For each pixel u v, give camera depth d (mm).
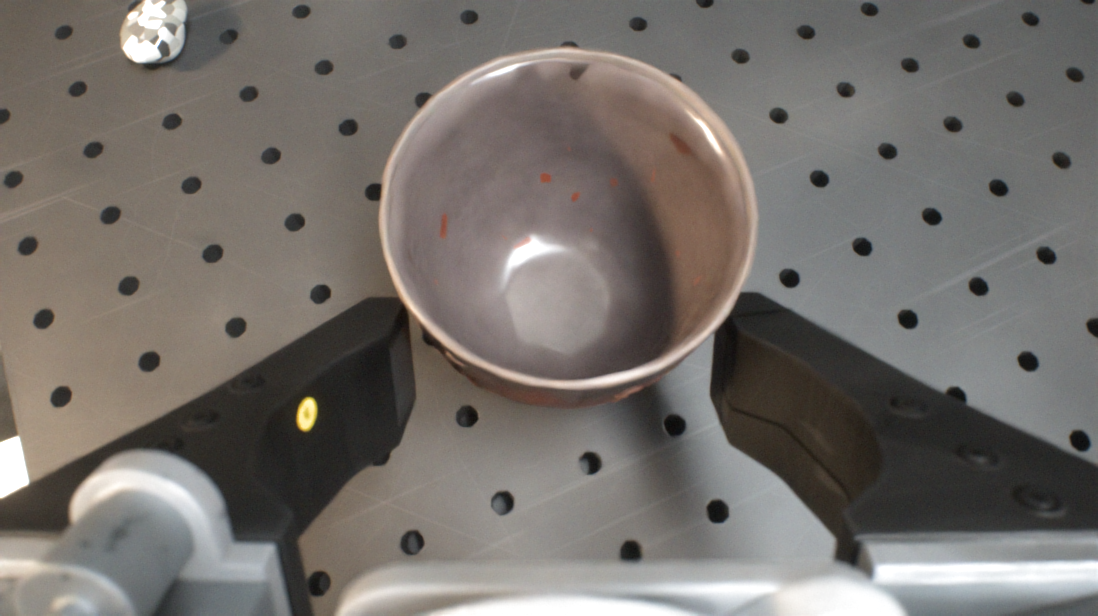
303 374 122
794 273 212
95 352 201
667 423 208
